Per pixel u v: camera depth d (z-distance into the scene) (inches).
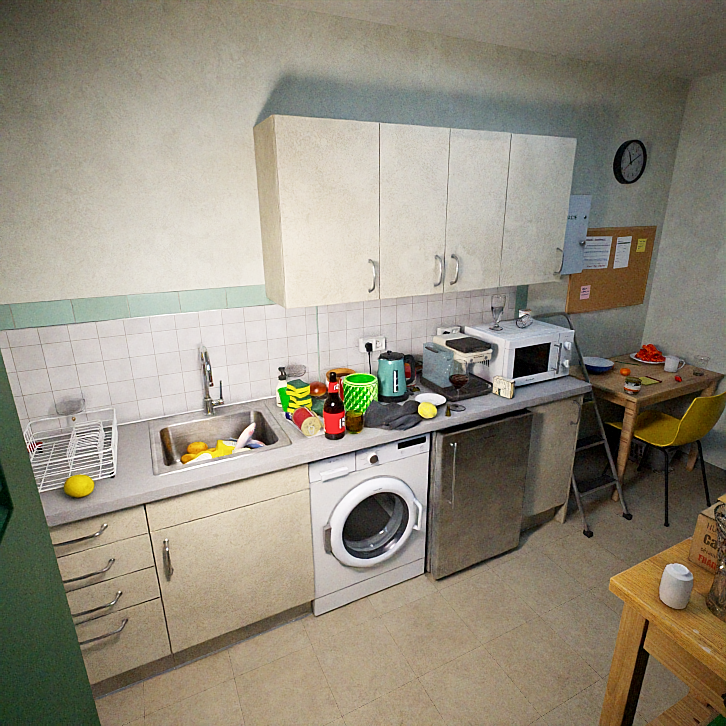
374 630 81.46
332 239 74.32
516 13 77.44
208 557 69.18
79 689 16.86
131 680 72.04
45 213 67.48
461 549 90.92
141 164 71.05
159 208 73.76
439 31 84.92
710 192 118.22
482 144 81.76
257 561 73.26
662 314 133.67
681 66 107.60
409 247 80.97
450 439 81.35
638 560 96.98
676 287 129.10
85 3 63.08
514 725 66.26
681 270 127.26
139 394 79.89
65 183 67.55
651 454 128.41
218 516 68.04
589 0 72.88
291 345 89.86
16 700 11.14
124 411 79.57
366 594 87.81
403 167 76.32
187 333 80.62
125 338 76.47
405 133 74.84
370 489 78.72
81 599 62.38
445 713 67.93
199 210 76.41
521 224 90.63
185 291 78.81
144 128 69.95
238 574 72.36
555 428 97.23
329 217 73.10
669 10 76.89
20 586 12.62
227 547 70.15
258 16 72.51
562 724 66.32
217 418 82.66
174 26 68.13
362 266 77.98
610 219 119.85
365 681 72.66
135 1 65.37
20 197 65.71
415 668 74.64
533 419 93.32
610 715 51.52
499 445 87.45
